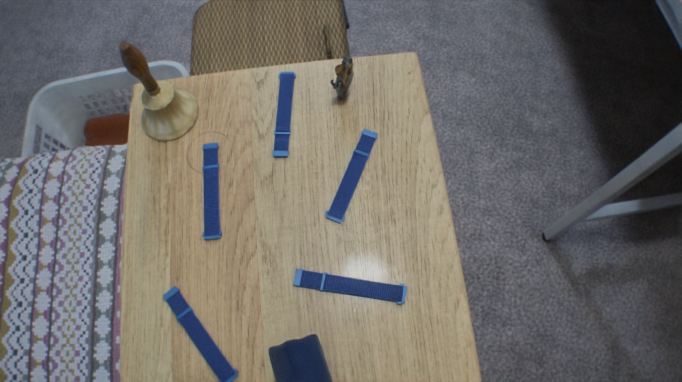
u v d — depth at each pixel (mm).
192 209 586
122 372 513
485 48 1659
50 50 1708
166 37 1706
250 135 622
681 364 1242
